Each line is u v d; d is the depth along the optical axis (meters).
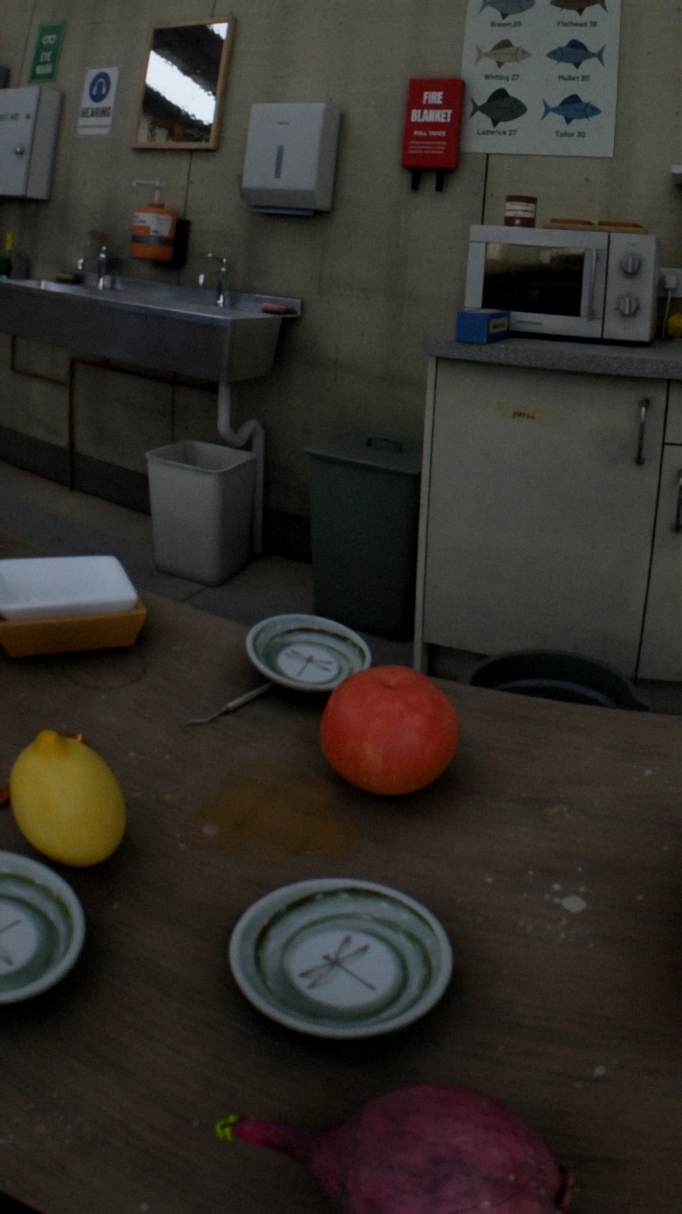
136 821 0.269
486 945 0.228
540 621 1.487
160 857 0.247
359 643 0.495
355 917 0.229
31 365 2.580
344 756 0.327
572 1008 0.190
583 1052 0.164
